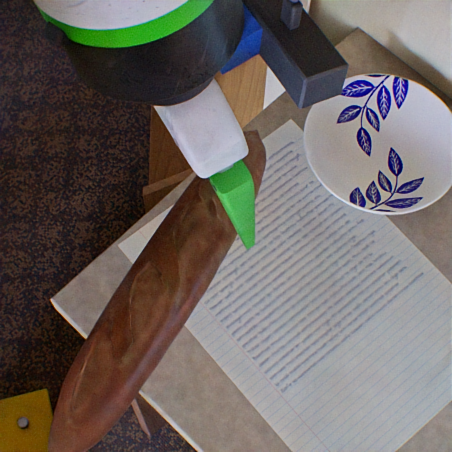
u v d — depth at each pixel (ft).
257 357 2.459
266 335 2.485
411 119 2.728
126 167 5.413
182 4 1.305
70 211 5.288
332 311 2.517
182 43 1.384
